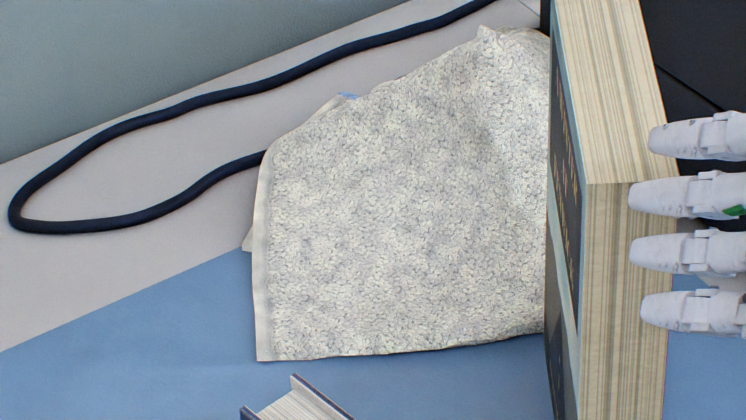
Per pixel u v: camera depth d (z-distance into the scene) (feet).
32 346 3.149
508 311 3.123
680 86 3.201
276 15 3.740
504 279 3.151
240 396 3.046
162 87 3.679
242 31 3.714
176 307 3.205
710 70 3.115
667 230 2.415
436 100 3.242
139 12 3.558
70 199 3.432
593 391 2.583
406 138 3.289
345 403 3.025
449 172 3.240
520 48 3.189
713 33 3.071
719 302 2.144
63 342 3.153
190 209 3.399
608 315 2.500
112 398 3.053
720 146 2.212
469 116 3.191
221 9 3.659
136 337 3.155
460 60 3.184
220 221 3.371
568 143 2.557
